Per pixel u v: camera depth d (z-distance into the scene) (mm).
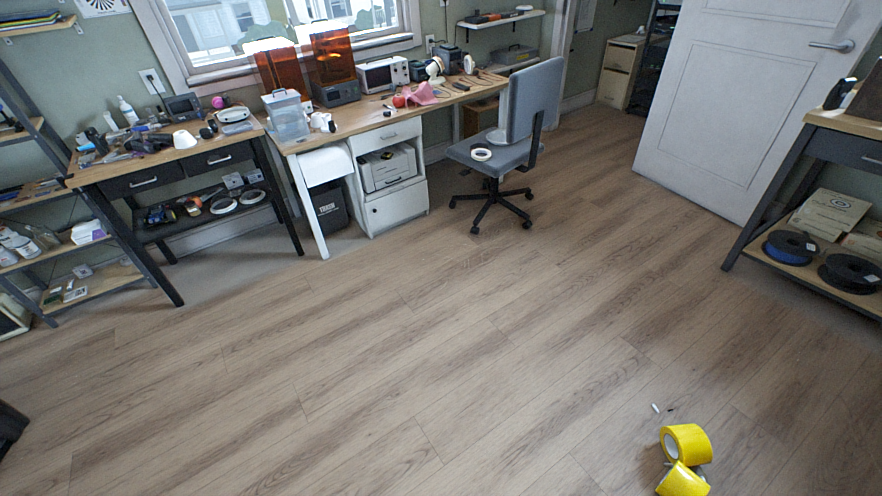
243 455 1462
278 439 1500
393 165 2266
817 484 1260
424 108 2121
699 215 2397
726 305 1846
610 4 3399
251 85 2179
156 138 1742
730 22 1986
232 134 1772
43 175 1884
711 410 1468
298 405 1604
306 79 2325
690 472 1208
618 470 1333
